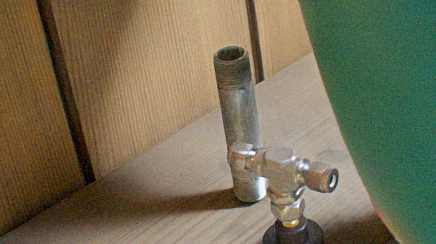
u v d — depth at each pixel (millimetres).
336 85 205
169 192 633
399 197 194
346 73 198
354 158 210
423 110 181
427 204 188
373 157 198
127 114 663
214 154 661
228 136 586
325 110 685
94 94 638
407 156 187
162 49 663
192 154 664
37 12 587
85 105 637
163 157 666
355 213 592
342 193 609
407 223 196
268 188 544
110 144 663
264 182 608
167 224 607
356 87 196
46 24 602
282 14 727
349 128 205
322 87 710
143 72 659
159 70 668
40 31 594
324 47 206
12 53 586
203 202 620
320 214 596
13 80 593
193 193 629
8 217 628
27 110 608
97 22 619
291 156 526
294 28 742
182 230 601
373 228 578
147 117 676
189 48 679
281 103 700
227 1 686
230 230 595
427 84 180
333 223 587
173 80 680
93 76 632
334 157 640
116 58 639
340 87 203
